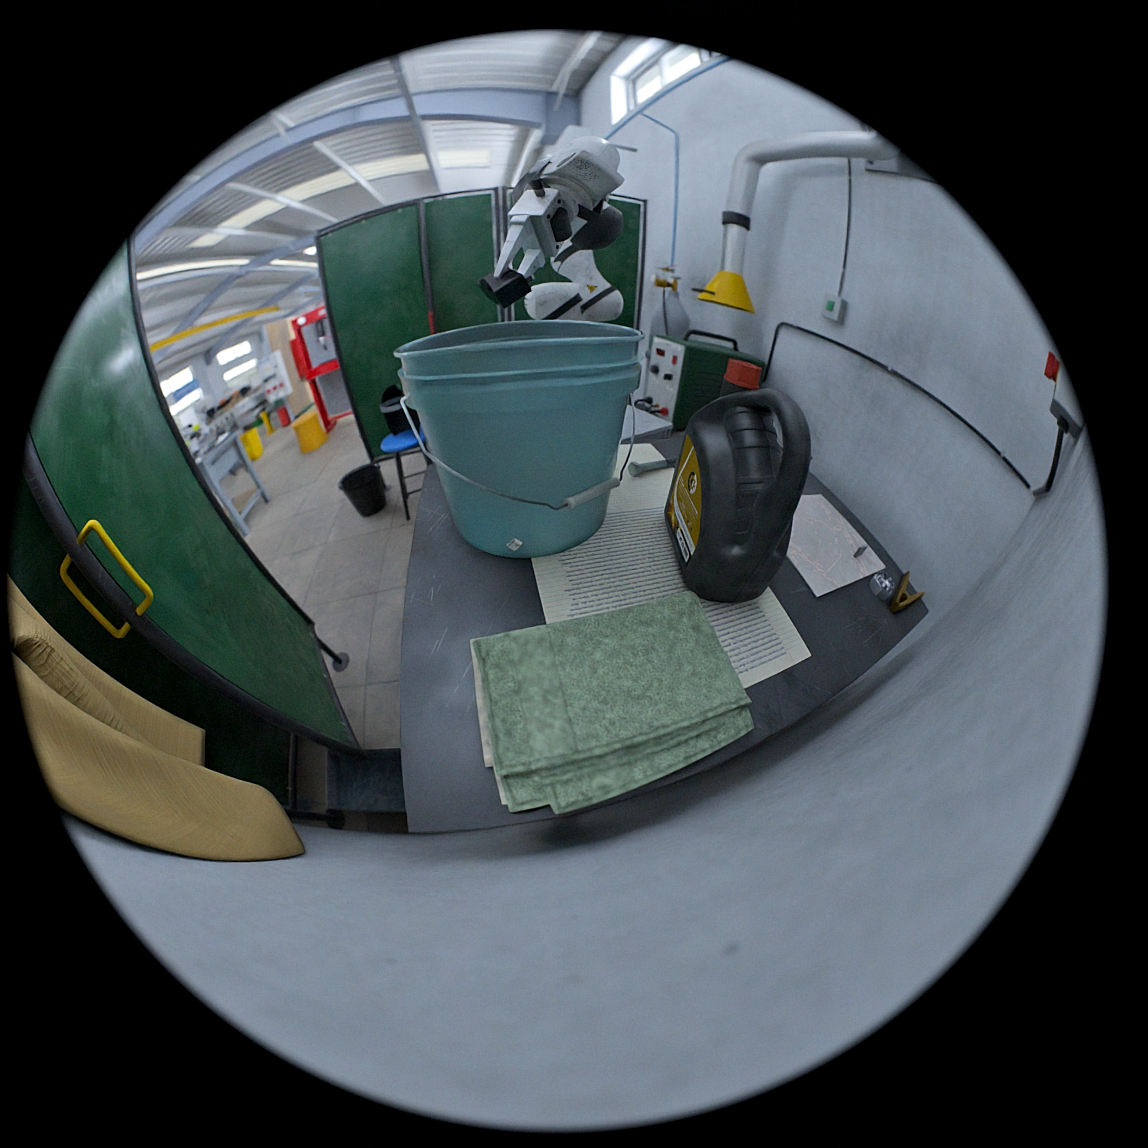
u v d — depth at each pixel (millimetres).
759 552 296
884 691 291
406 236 775
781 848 88
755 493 280
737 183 347
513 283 207
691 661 299
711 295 800
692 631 322
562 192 160
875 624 347
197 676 247
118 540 123
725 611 376
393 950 53
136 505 171
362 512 1762
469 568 426
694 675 289
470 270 1077
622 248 1081
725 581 340
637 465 553
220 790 144
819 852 63
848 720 300
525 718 267
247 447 2696
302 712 541
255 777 472
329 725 637
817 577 409
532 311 585
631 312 1425
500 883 172
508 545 408
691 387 970
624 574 417
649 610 339
